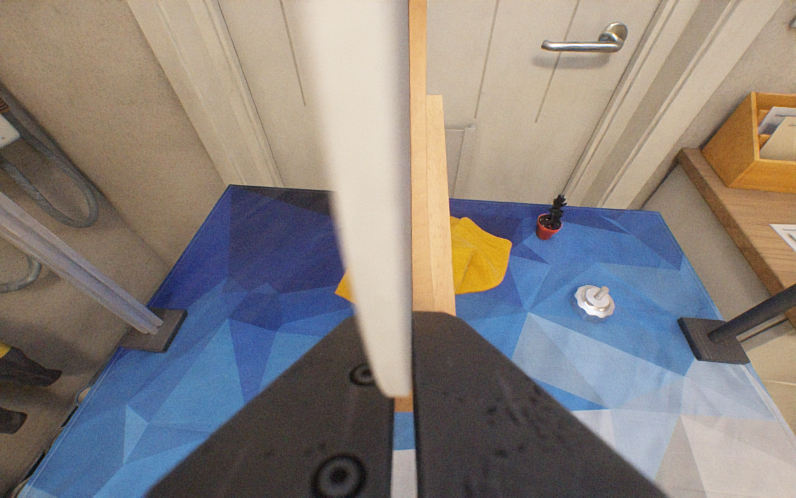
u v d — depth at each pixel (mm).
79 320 1066
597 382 405
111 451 359
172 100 770
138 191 1050
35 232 294
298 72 785
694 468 347
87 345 1101
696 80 568
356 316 97
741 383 404
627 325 455
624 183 748
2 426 801
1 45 725
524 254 538
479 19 649
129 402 392
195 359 426
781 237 509
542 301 480
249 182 962
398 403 119
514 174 919
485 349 79
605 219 590
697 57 552
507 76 723
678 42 594
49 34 689
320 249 546
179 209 1091
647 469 347
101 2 625
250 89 838
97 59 717
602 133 764
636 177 732
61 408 1041
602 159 804
